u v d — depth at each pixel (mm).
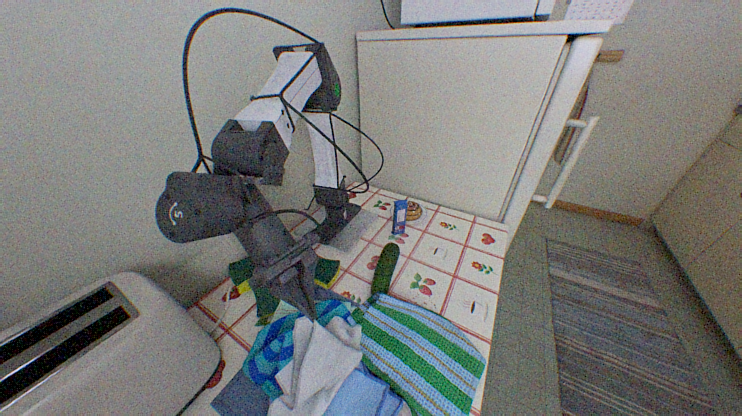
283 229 303
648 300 1286
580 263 1512
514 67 536
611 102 1555
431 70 627
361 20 751
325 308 471
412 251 626
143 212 405
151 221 419
